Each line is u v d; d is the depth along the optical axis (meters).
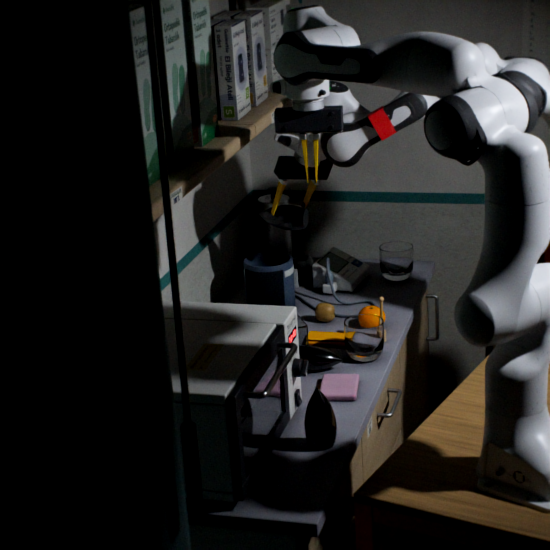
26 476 1.476
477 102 1.961
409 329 3.016
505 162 1.944
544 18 2.976
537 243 1.981
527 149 1.935
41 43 1.403
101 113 1.411
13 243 1.334
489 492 2.120
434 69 2.013
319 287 3.100
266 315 2.354
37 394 1.581
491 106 1.967
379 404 2.659
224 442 2.055
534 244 1.979
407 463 2.241
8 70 1.456
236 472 2.073
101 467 1.600
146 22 1.434
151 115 2.116
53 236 1.476
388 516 2.129
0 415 1.425
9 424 1.436
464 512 2.067
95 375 1.562
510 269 1.983
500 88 2.006
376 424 2.633
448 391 3.412
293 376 2.388
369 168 3.241
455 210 3.216
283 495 2.136
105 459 1.603
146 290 1.532
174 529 1.669
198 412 2.048
